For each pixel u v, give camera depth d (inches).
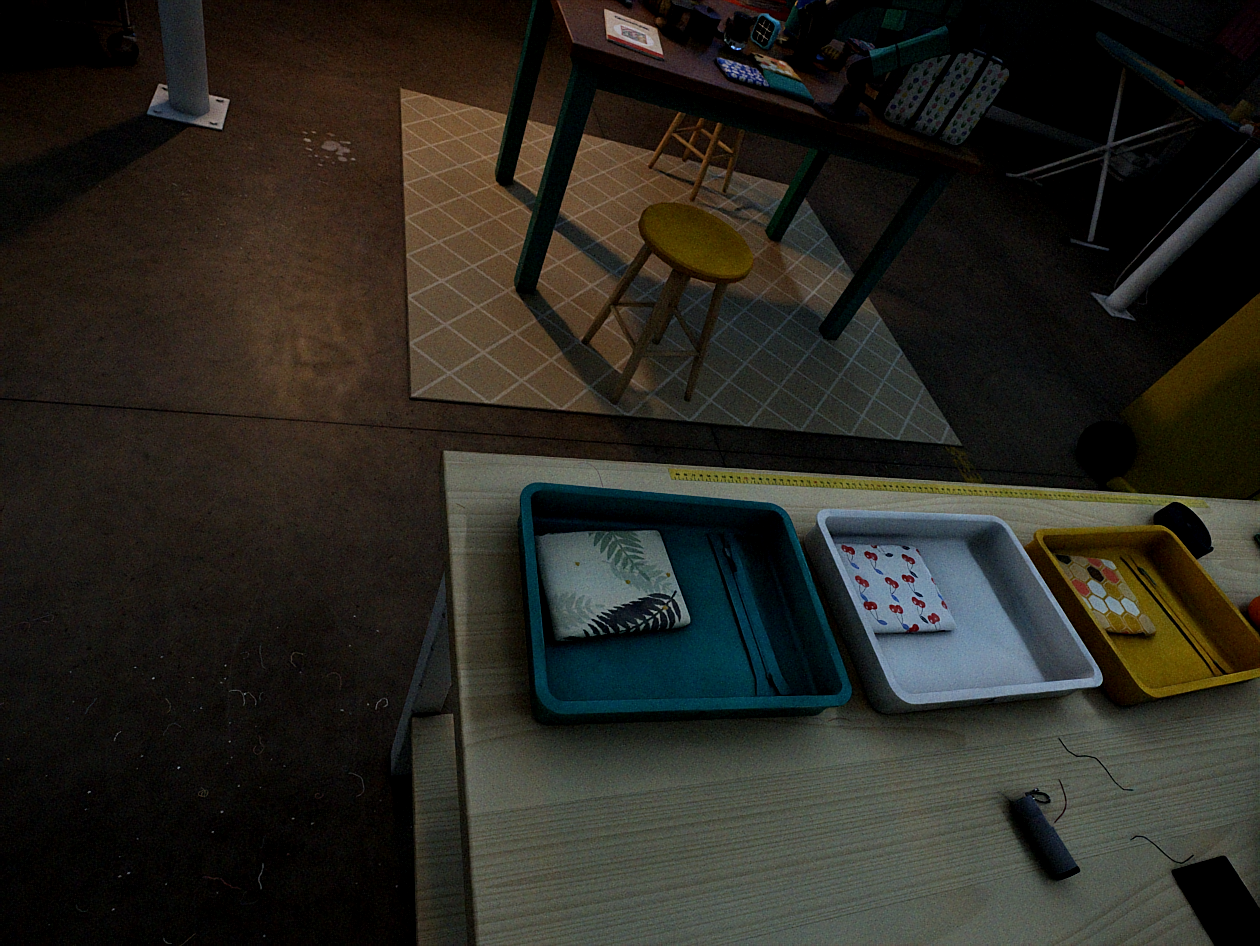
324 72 106.94
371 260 83.23
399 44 121.42
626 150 124.82
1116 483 104.20
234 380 65.88
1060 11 209.90
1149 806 29.12
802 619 28.04
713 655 26.39
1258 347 90.37
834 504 34.44
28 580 49.37
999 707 29.76
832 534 32.43
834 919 21.96
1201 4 217.81
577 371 82.84
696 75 71.80
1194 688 32.05
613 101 137.09
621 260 101.40
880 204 150.58
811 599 27.66
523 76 93.02
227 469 59.89
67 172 75.54
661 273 102.84
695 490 31.80
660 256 69.63
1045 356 130.17
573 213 105.13
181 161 82.92
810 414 93.20
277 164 88.75
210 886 42.25
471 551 25.88
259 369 67.66
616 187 114.85
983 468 99.42
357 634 54.77
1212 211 140.31
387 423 68.77
